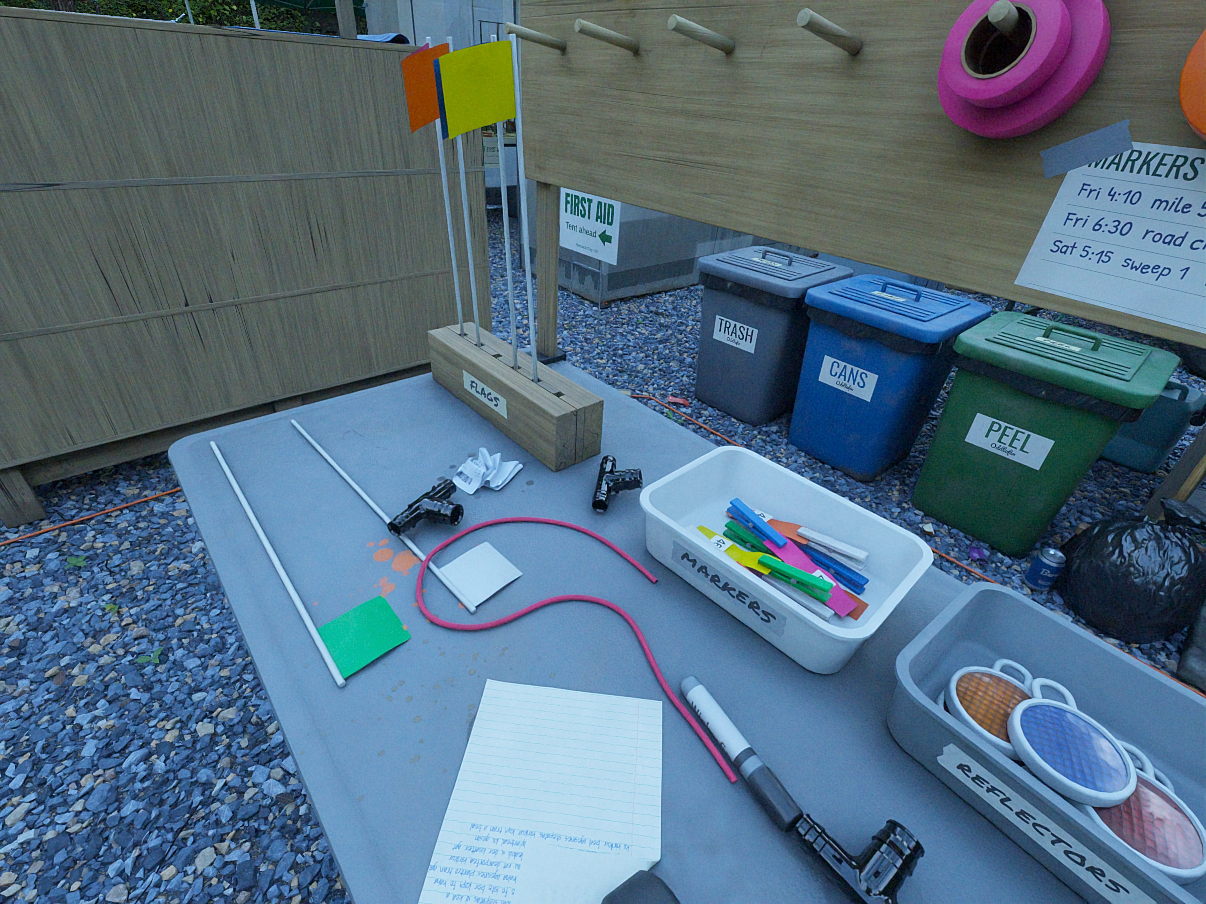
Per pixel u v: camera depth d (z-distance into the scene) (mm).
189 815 1048
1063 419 1539
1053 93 378
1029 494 1669
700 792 414
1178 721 432
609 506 689
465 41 5181
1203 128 326
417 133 1857
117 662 1303
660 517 567
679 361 2916
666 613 553
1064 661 482
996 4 349
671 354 3006
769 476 663
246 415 1960
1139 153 383
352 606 539
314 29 8240
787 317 2102
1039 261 442
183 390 1741
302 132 1651
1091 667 468
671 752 438
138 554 1593
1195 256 379
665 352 3014
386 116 1776
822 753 444
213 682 1273
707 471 670
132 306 1571
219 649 1342
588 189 794
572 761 426
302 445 763
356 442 776
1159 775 433
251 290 1743
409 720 447
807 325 2235
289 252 1766
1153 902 331
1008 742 430
